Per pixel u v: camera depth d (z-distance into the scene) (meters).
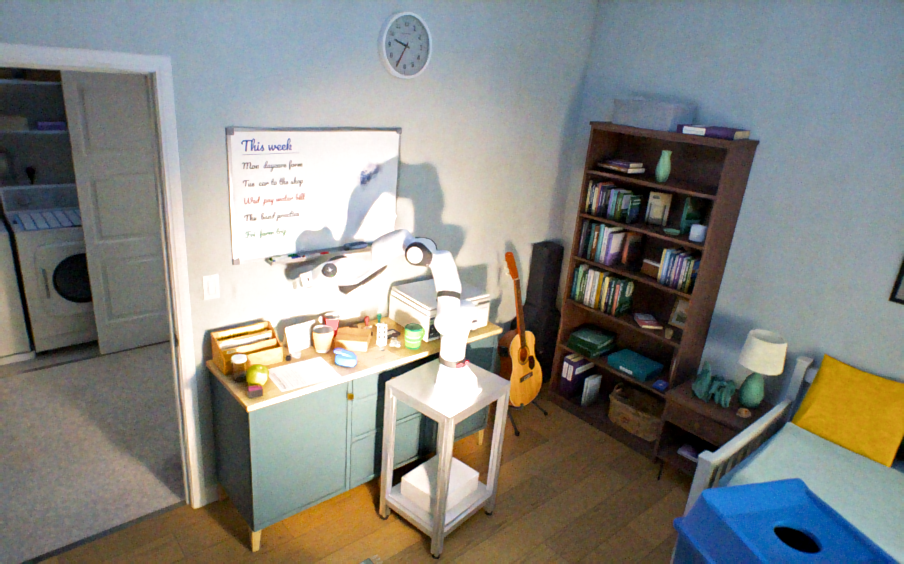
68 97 3.584
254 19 2.348
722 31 3.107
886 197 2.689
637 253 3.563
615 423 3.735
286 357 2.714
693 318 3.229
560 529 2.944
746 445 2.791
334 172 2.792
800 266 3.013
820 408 2.823
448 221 3.398
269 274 2.752
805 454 2.676
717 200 2.968
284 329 2.903
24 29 1.896
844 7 2.688
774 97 2.972
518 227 3.826
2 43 1.862
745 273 3.231
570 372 3.917
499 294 3.917
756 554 1.753
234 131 2.421
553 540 2.870
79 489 2.941
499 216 3.672
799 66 2.864
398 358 2.832
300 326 2.831
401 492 2.875
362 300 3.167
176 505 2.888
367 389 2.777
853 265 2.834
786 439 2.753
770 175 3.048
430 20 2.887
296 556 2.653
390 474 2.826
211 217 2.488
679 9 3.259
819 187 2.887
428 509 2.763
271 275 2.761
